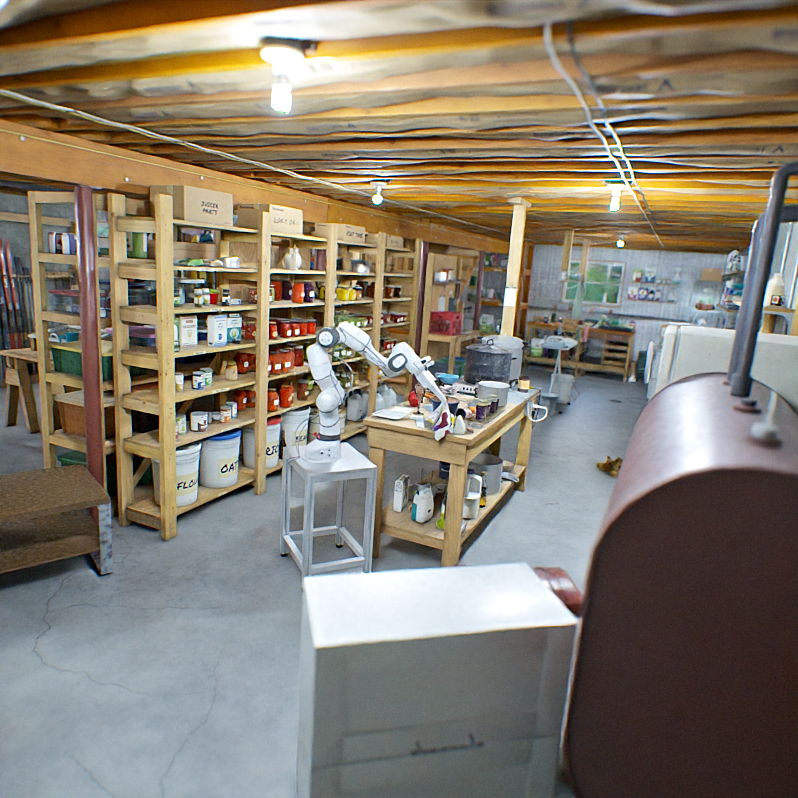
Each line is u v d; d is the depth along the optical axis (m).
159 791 1.964
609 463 5.429
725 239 7.089
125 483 3.750
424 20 1.395
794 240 3.868
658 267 10.661
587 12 1.281
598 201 4.514
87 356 3.461
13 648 2.600
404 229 6.941
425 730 1.694
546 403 7.483
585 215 5.423
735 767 1.383
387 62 1.703
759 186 3.311
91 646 2.647
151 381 4.032
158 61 1.898
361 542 3.802
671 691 1.416
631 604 1.422
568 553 3.847
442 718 1.707
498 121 2.216
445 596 1.824
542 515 4.423
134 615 2.891
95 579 3.177
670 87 1.699
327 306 4.930
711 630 1.355
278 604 3.064
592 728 1.516
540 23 1.354
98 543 3.226
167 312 3.382
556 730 1.812
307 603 1.754
